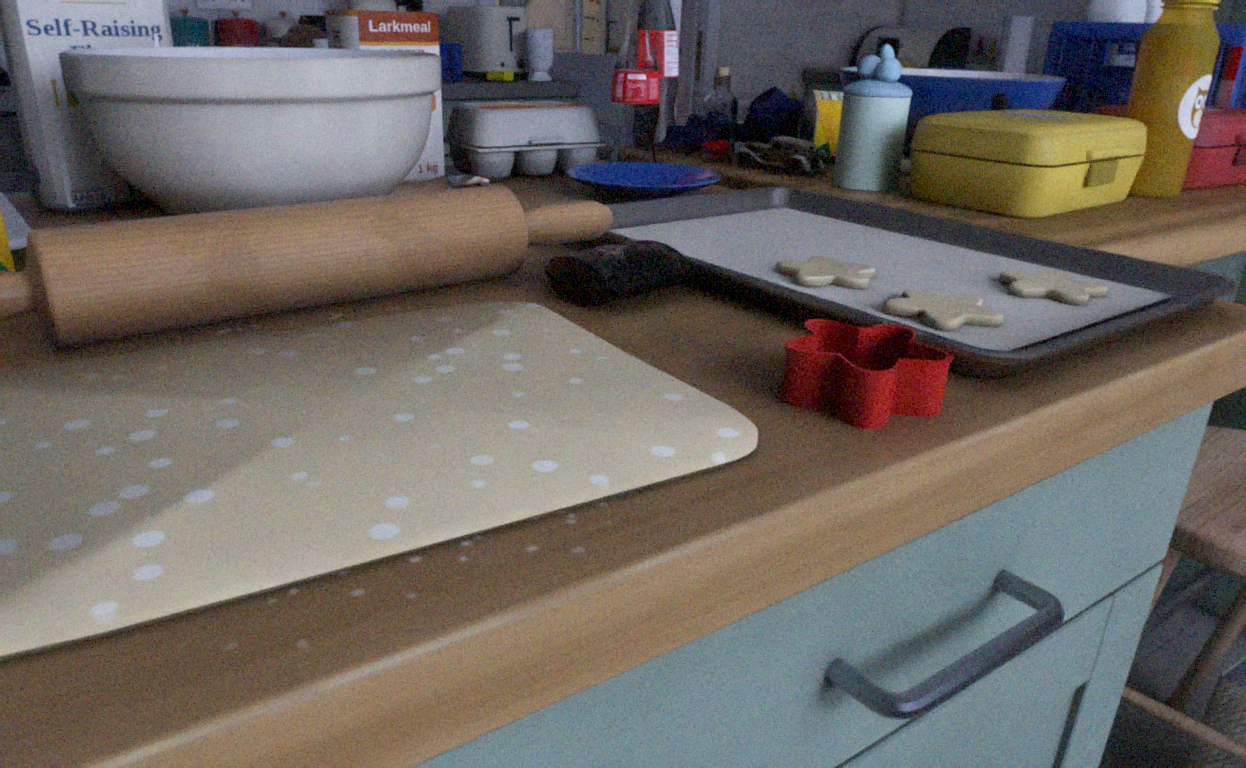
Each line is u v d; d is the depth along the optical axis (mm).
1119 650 614
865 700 373
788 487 315
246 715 206
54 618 225
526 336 442
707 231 690
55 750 192
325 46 2131
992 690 506
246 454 315
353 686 220
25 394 359
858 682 378
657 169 911
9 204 660
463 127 918
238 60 526
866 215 747
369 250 486
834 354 371
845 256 624
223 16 2444
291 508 280
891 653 419
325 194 602
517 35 2524
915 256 630
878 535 339
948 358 370
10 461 304
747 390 399
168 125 546
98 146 594
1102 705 633
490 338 438
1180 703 1481
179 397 360
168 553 255
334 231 476
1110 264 594
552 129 925
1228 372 502
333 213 481
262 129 551
